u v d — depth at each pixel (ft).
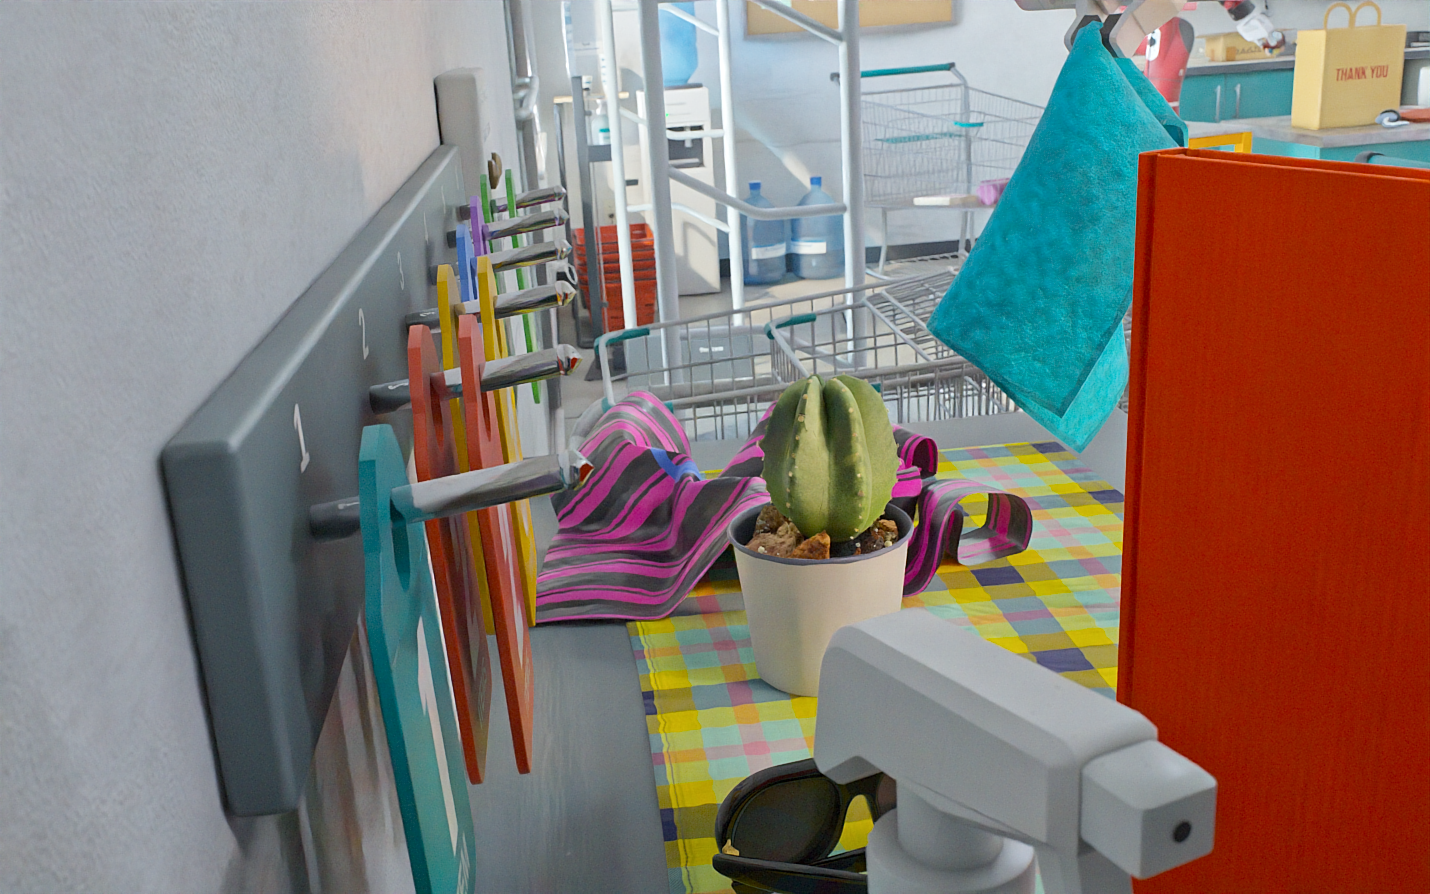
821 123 22.147
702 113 20.600
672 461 3.206
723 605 2.916
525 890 2.005
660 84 8.520
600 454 3.352
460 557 1.531
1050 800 0.729
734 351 15.656
